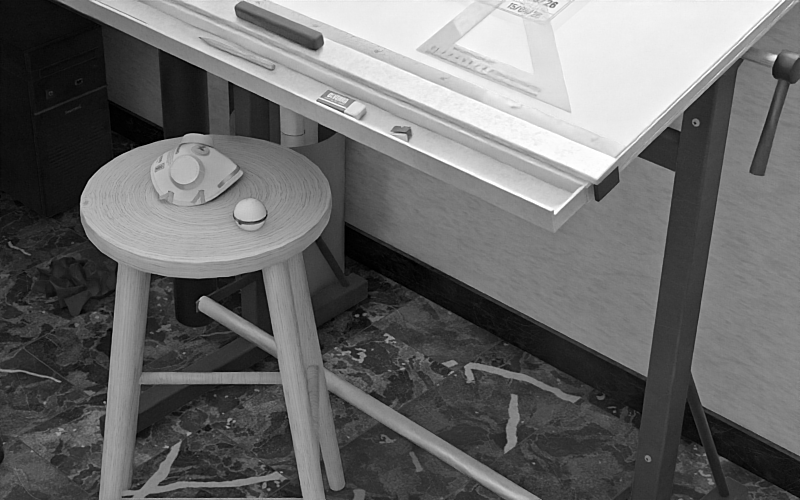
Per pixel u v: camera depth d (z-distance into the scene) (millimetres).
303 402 1918
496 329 2708
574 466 2414
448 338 2714
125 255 1799
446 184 2679
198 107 2524
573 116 1585
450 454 2125
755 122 2156
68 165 3052
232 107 2879
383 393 2580
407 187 2758
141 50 3218
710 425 2420
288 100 1715
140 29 1875
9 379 2624
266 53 1799
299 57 1760
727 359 2359
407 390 2586
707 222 1833
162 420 2524
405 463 2425
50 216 3069
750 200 2213
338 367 2644
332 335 2725
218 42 1835
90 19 3317
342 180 2743
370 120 1676
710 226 1843
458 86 1661
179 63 2473
